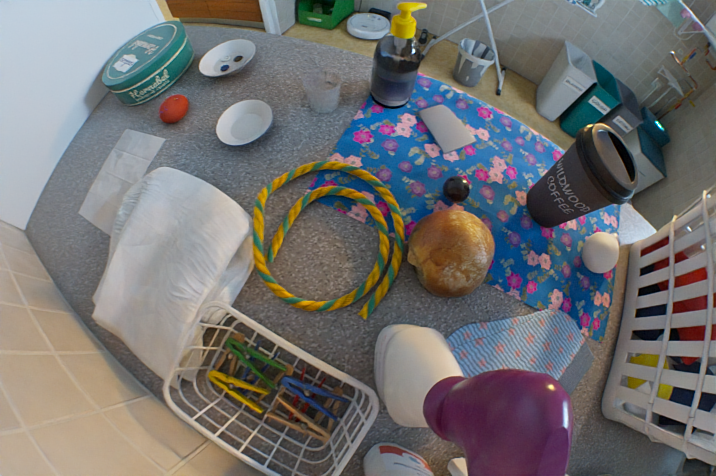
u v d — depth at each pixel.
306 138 0.366
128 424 0.186
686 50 0.532
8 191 0.249
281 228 0.319
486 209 0.343
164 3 1.989
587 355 0.287
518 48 1.467
